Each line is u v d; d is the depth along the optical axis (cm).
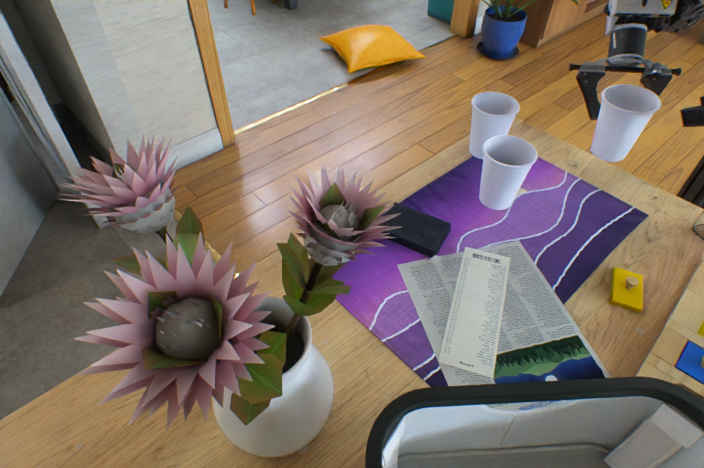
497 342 65.6
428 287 72.1
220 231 185.1
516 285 72.6
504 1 302.0
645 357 64.3
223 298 23.9
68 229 184.5
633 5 76.0
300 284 40.8
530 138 100.3
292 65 280.5
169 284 24.2
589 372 62.9
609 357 64.6
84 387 60.4
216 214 191.7
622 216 83.9
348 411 58.8
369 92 260.4
